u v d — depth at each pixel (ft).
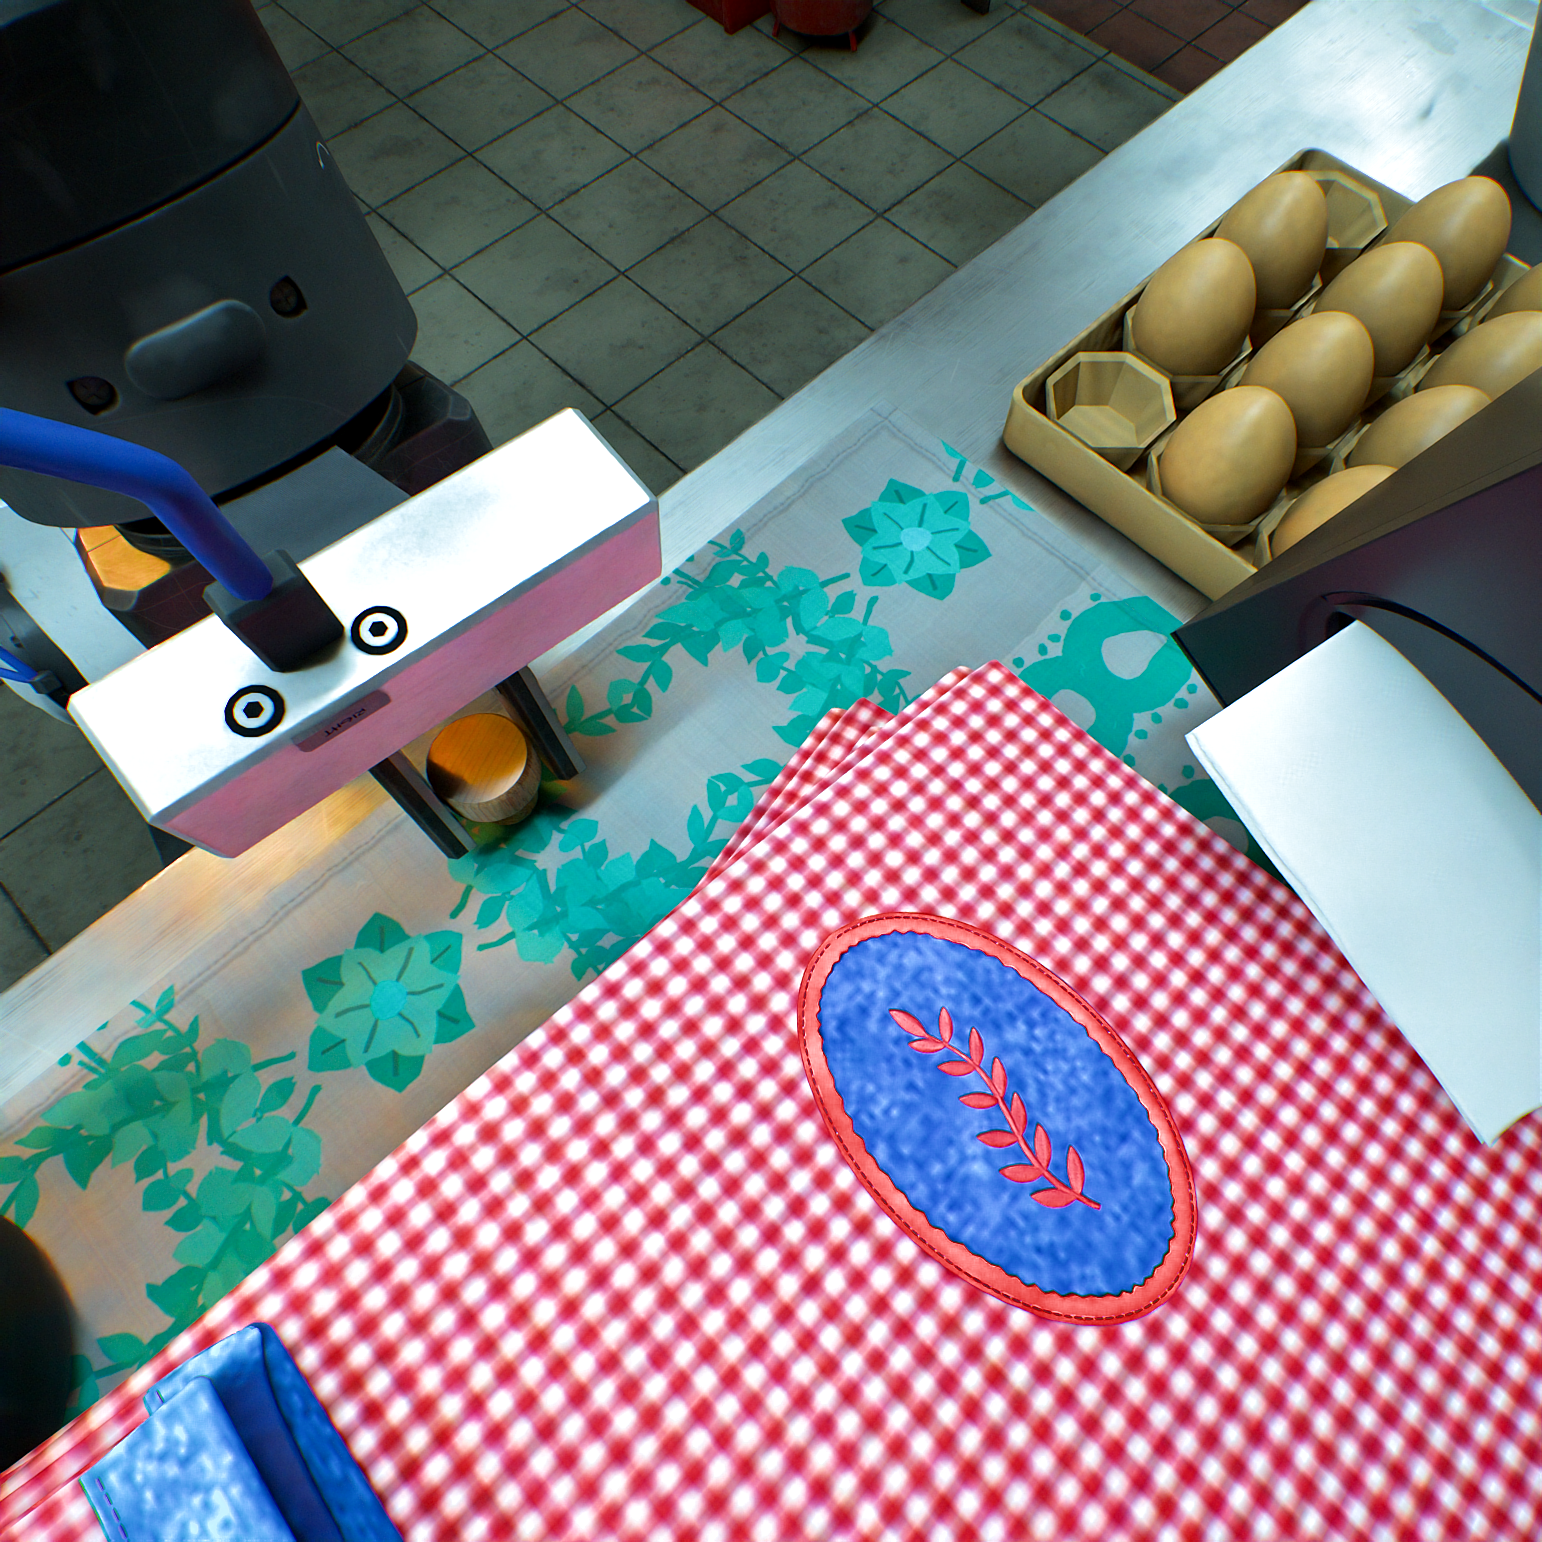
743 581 1.144
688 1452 0.595
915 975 0.752
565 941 0.975
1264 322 1.244
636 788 1.040
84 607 1.912
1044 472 1.197
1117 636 1.122
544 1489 0.580
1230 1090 0.740
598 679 1.090
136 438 0.536
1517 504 0.521
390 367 0.619
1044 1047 0.737
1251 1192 0.706
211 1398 0.561
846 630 1.119
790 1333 0.631
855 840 0.806
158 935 0.977
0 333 0.485
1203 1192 0.703
